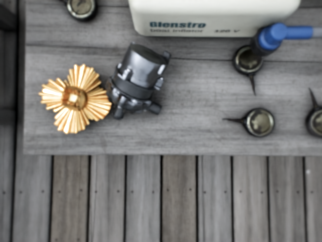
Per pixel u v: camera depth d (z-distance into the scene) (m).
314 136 0.572
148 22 0.475
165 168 1.179
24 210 1.158
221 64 0.573
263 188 1.185
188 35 0.539
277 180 1.189
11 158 1.163
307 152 0.570
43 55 0.565
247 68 0.557
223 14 0.444
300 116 0.573
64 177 1.166
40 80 0.562
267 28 0.476
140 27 0.504
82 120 0.531
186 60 0.572
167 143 0.564
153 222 1.168
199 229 1.171
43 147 0.557
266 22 0.476
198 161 1.185
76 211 1.161
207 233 1.172
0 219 1.153
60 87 0.529
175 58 0.571
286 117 0.572
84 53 0.567
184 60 0.572
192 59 0.572
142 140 0.563
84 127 0.532
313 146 0.571
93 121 0.562
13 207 1.173
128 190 1.171
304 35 0.454
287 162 1.193
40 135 0.558
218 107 0.569
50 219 1.170
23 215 1.157
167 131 0.565
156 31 0.518
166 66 0.521
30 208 1.159
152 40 0.572
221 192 1.180
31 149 0.556
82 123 0.531
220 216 1.176
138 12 0.441
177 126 0.566
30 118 0.559
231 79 0.573
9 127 1.168
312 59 0.578
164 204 1.172
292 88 0.575
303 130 0.572
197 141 0.566
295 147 0.570
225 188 1.181
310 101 0.575
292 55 0.578
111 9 0.572
